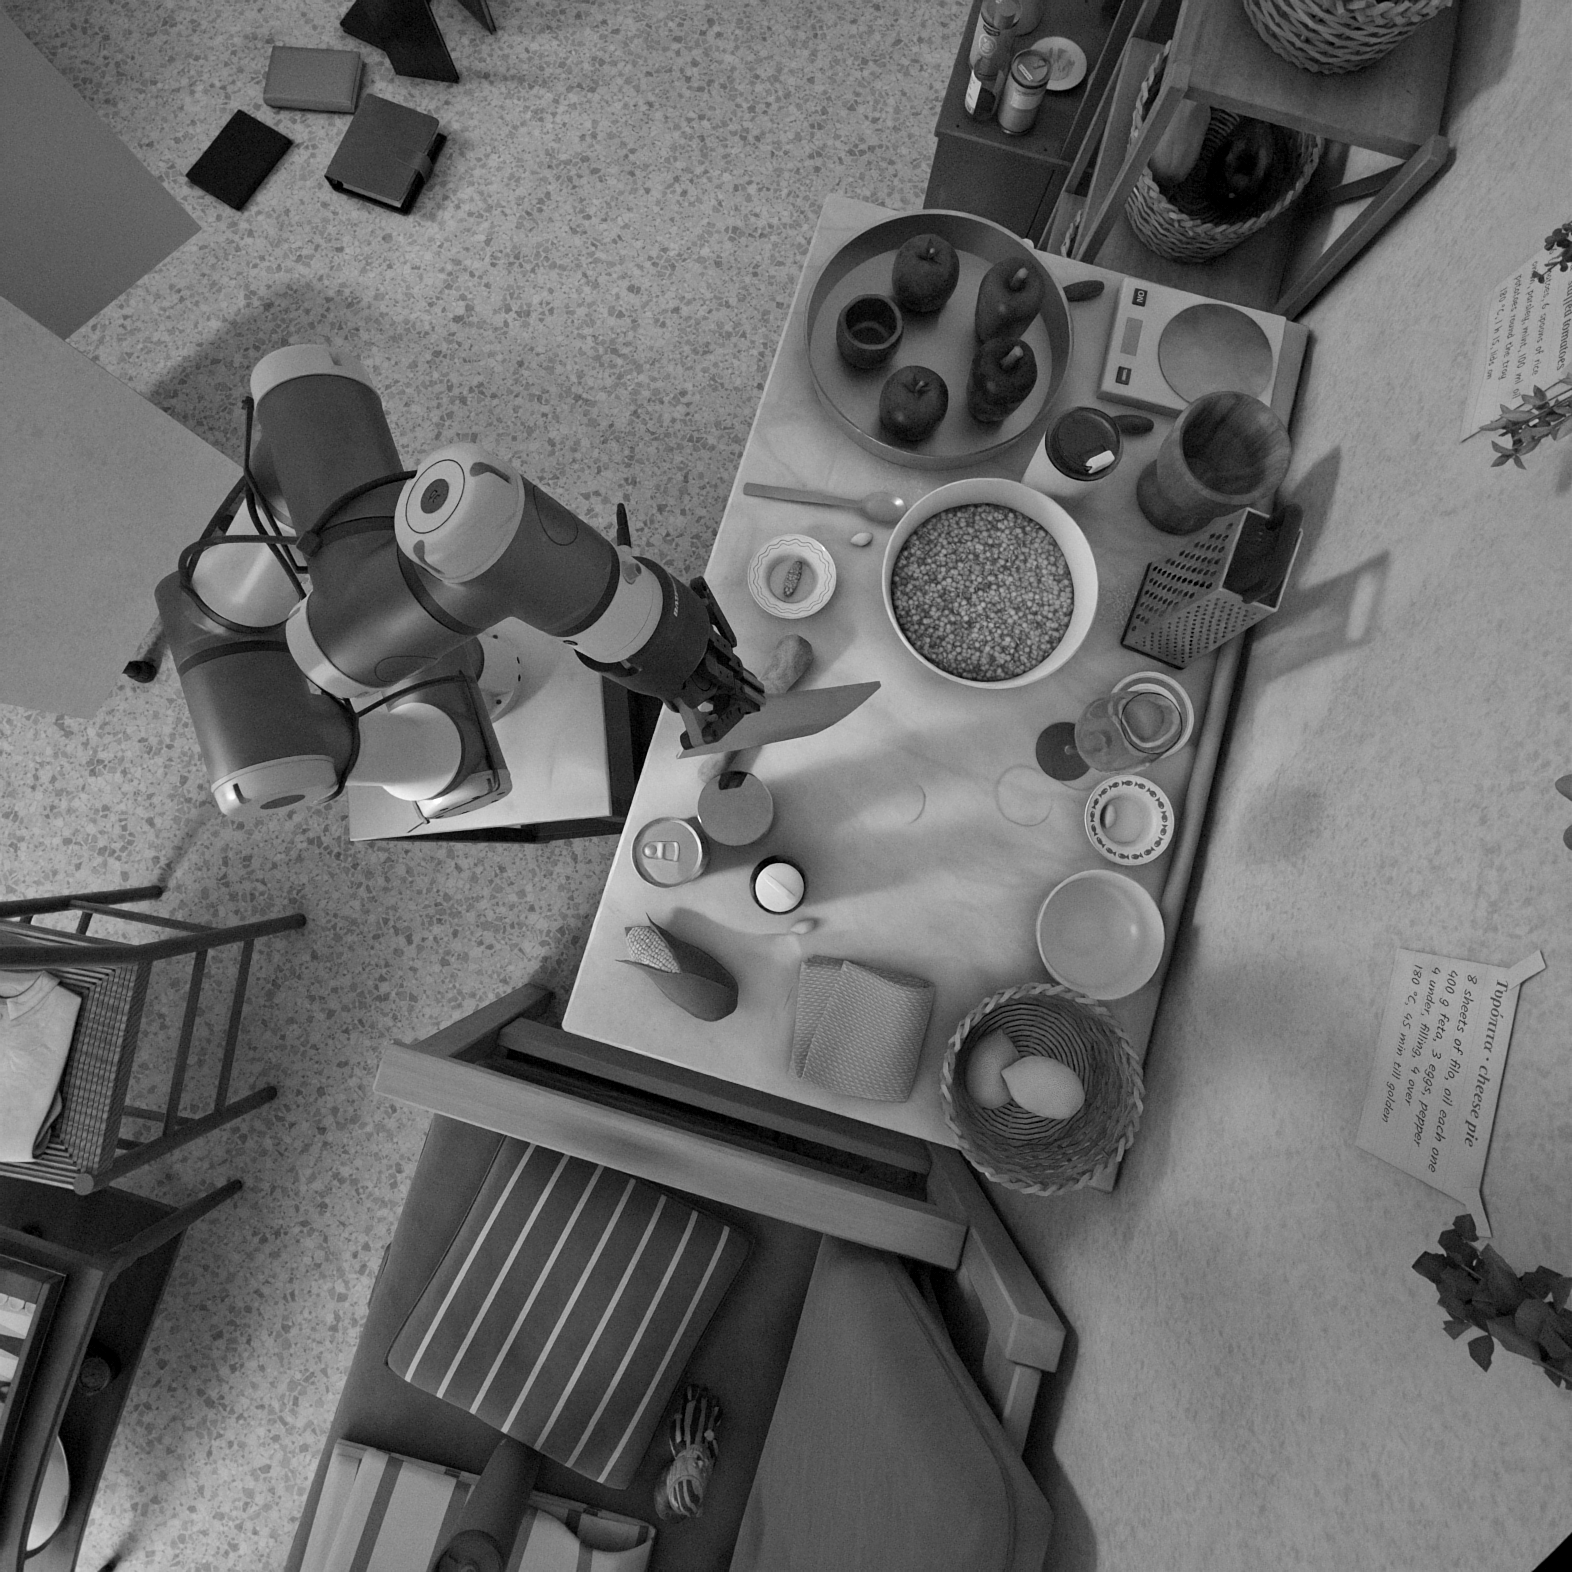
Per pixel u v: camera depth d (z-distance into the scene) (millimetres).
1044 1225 1052
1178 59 857
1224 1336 670
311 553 413
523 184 1924
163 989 1697
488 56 1966
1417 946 593
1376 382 855
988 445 1000
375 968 1704
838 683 966
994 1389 913
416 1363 1135
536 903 1721
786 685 934
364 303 1886
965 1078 876
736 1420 1220
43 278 1630
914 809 949
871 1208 1093
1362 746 716
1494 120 775
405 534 373
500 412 1854
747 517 991
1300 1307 601
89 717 1640
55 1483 1433
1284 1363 600
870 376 1010
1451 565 670
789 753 956
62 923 1712
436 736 727
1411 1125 551
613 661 479
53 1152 1231
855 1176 1373
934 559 927
